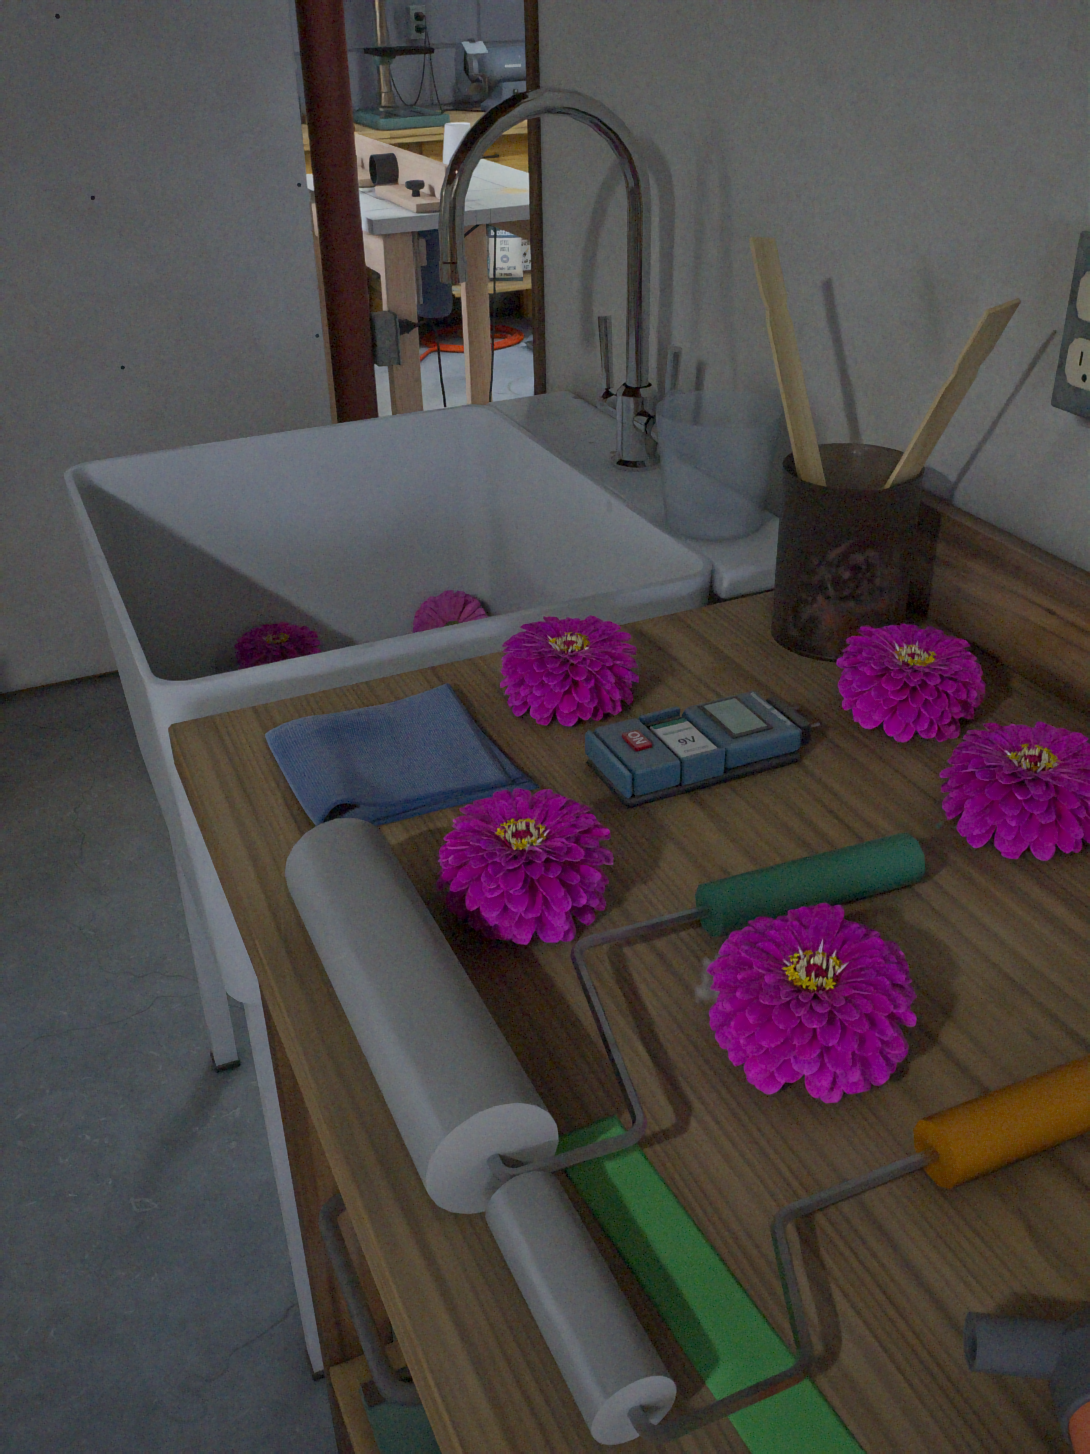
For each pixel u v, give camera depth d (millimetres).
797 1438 478
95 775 2506
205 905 1126
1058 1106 576
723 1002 621
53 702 2757
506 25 5025
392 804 828
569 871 709
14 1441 1382
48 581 2702
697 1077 633
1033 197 884
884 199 1022
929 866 772
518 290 5520
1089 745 791
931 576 1034
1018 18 863
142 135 2404
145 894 2183
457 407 1570
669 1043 653
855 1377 499
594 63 1394
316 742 886
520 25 5045
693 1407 490
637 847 795
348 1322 1222
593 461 1392
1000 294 932
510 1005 679
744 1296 530
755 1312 523
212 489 1492
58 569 2699
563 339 1618
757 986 620
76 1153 1713
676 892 757
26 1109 1781
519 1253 519
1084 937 714
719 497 1292
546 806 748
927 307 1004
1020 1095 578
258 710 951
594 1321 484
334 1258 676
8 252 2403
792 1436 479
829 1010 614
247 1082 1814
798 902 712
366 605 1624
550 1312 496
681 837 803
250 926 742
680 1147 596
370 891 668
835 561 954
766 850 789
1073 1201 566
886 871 732
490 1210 541
